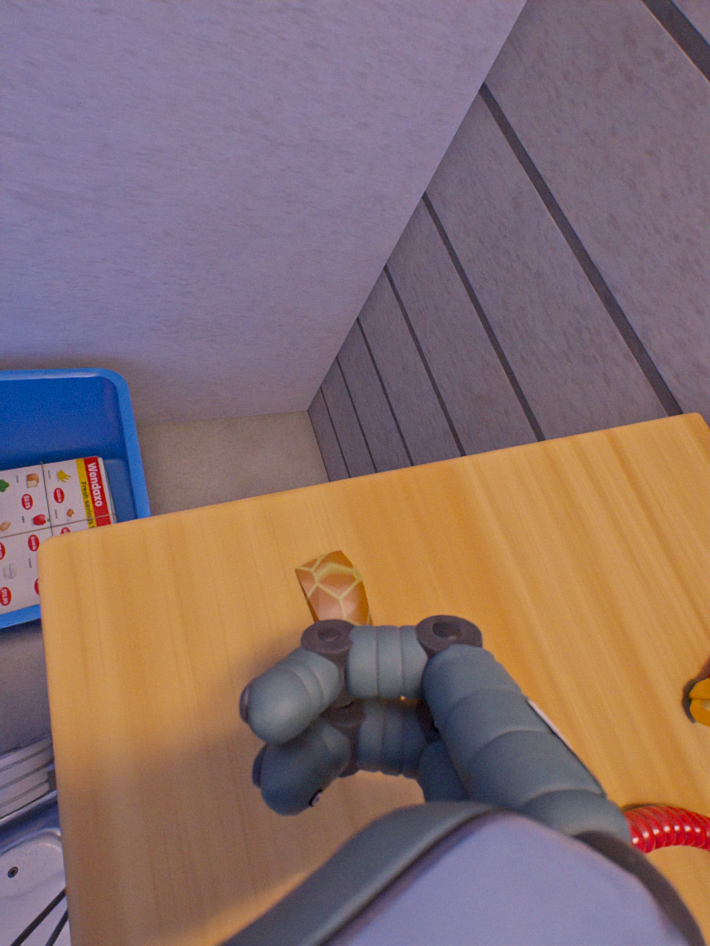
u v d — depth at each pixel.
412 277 0.616
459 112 0.472
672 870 0.155
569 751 0.058
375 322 0.731
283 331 0.760
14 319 0.553
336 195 0.525
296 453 1.058
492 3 0.384
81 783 0.100
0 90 0.338
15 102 0.347
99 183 0.427
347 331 0.824
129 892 0.096
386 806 0.125
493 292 0.484
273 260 0.594
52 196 0.425
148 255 0.524
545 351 0.435
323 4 0.349
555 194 0.397
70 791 0.099
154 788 0.105
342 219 0.563
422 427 0.657
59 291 0.534
